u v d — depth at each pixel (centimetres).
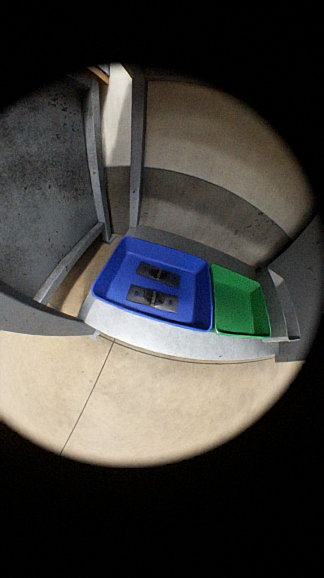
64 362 26.2
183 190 34.7
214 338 19.2
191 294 27.7
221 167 19.7
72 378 22.6
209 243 48.4
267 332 11.2
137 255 36.7
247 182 17.3
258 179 13.2
